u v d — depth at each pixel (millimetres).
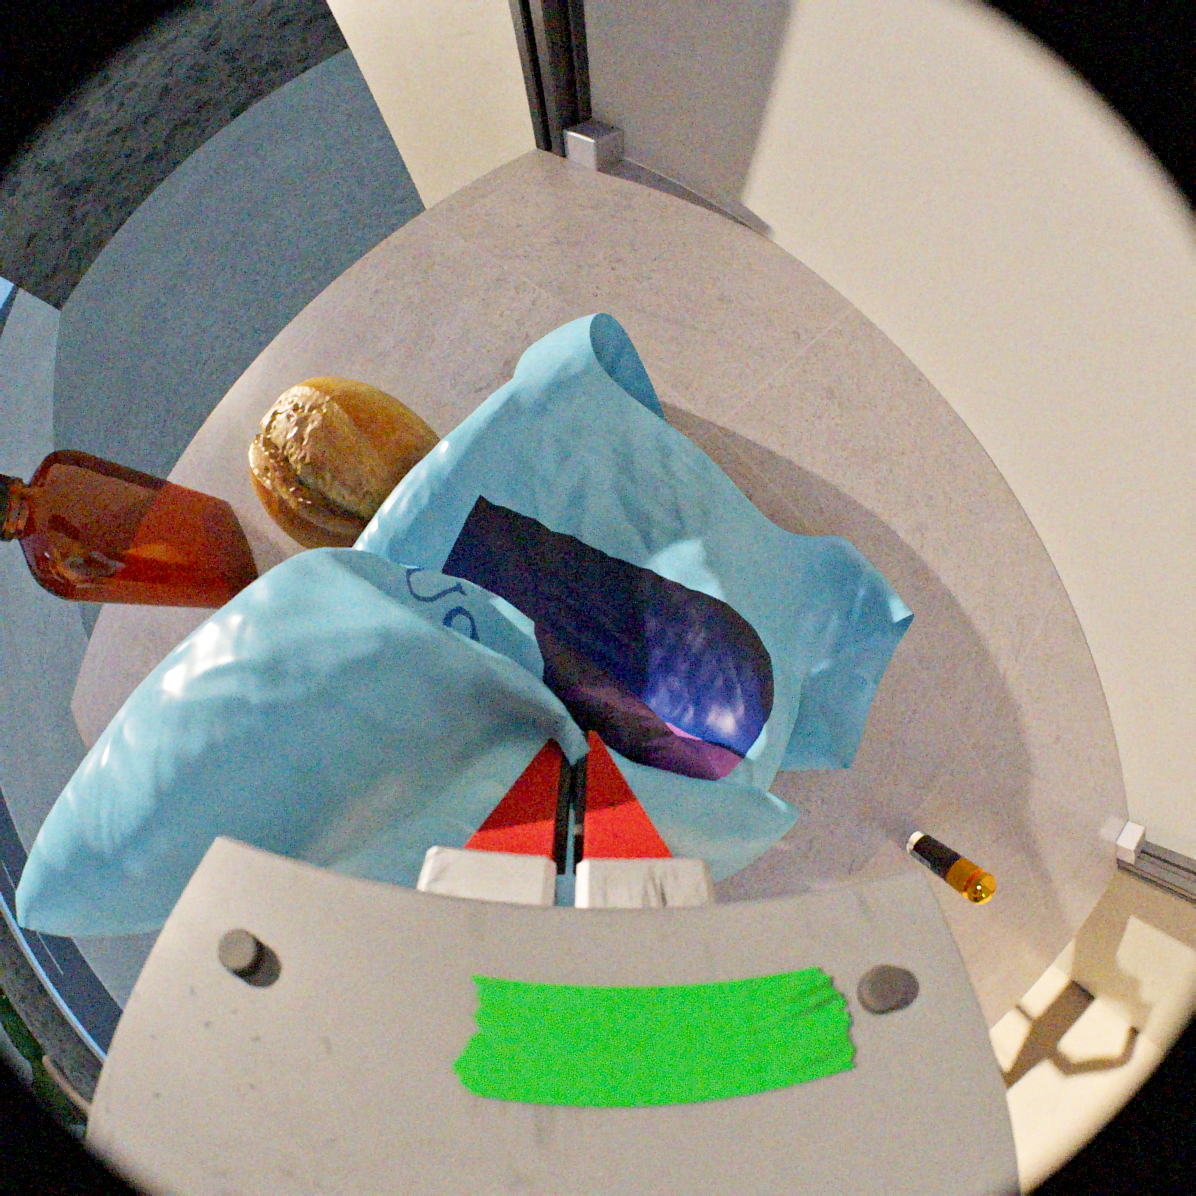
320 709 71
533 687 87
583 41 142
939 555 243
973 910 229
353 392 197
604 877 62
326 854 75
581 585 198
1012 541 239
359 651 75
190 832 55
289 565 89
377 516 187
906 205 143
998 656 238
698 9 81
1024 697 234
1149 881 136
